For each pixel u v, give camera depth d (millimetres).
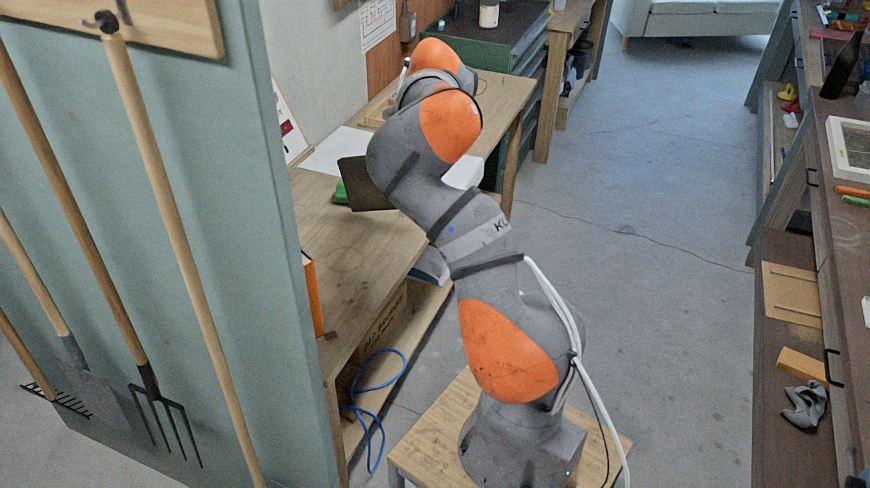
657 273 2884
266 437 1515
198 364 1424
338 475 1682
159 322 1376
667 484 2048
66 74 973
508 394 1000
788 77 4047
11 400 2306
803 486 1781
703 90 4466
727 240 3082
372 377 2099
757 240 2805
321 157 2056
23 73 1020
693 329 2603
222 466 1776
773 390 2050
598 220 3212
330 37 2019
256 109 844
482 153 2082
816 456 1857
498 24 2767
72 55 939
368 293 1538
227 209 1012
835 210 1758
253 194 959
